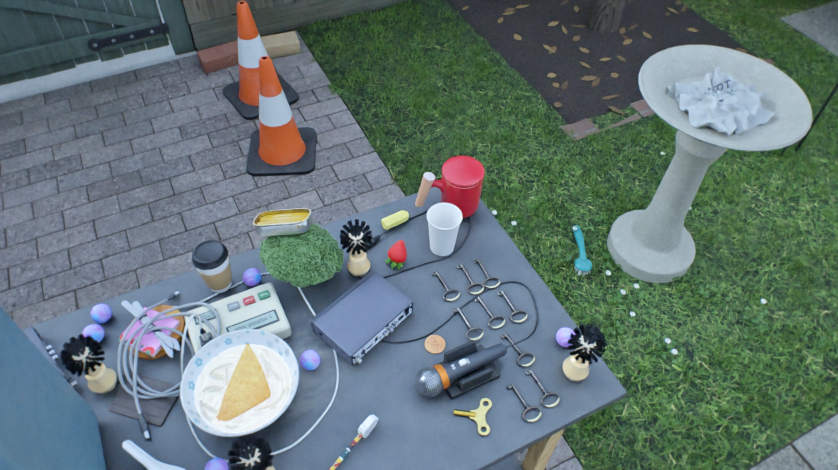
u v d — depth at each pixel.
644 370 1.917
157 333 1.106
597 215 2.335
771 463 1.731
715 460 1.736
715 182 2.461
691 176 1.879
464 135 2.614
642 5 3.333
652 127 2.658
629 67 2.954
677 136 1.838
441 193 1.323
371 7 3.229
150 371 1.095
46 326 1.149
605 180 2.458
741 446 1.764
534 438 1.033
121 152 2.505
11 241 2.193
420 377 1.047
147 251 2.179
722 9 3.344
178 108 2.693
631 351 1.959
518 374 1.109
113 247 2.186
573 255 2.207
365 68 2.909
